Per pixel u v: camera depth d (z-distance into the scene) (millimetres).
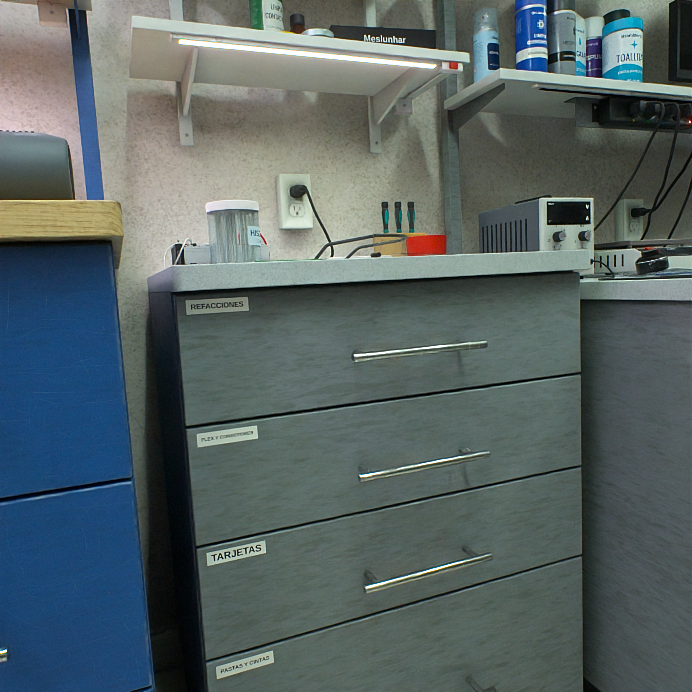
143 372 1190
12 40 1058
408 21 1344
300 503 758
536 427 892
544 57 1215
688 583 841
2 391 491
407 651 838
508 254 817
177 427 779
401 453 808
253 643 749
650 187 1663
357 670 810
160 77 1110
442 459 785
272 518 745
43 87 1082
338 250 1326
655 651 907
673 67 1423
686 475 829
